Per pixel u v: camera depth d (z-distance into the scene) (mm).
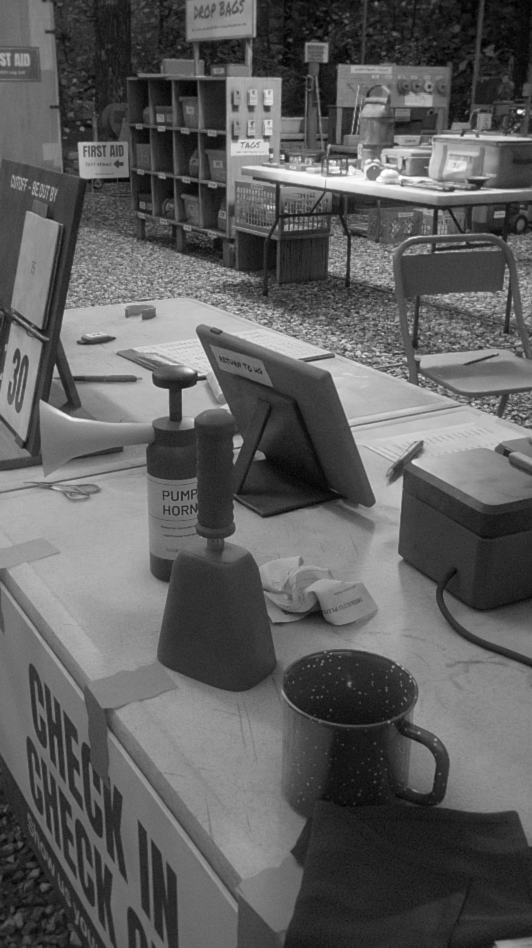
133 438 881
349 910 542
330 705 679
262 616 768
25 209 1291
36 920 1494
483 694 760
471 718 730
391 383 1561
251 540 1013
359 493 1065
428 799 606
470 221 8628
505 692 763
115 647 817
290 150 9487
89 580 927
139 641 826
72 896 931
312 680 665
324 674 668
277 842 608
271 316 5427
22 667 939
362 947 519
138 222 8094
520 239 8372
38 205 1228
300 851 591
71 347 1753
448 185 4511
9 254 1341
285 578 887
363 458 1243
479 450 972
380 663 659
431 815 602
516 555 868
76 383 1541
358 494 1068
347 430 1016
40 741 930
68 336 1829
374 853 582
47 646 855
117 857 777
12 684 989
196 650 766
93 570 947
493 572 862
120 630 843
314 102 9936
